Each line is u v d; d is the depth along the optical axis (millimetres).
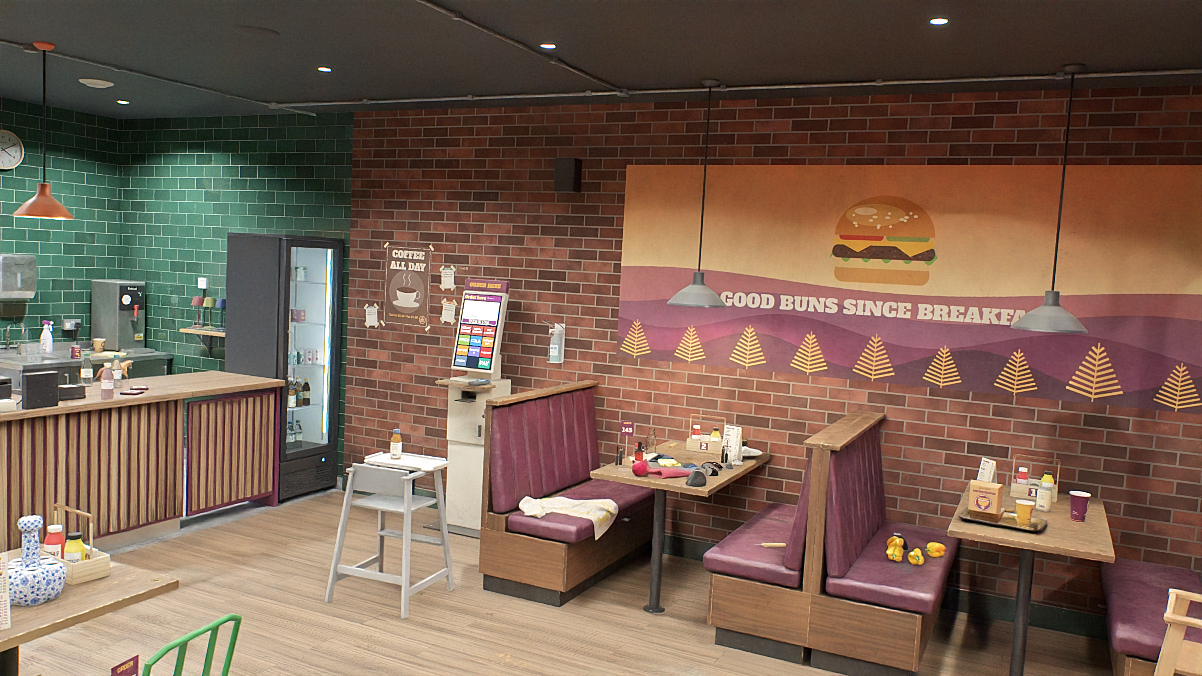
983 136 5104
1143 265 4803
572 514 5178
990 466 4784
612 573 5628
